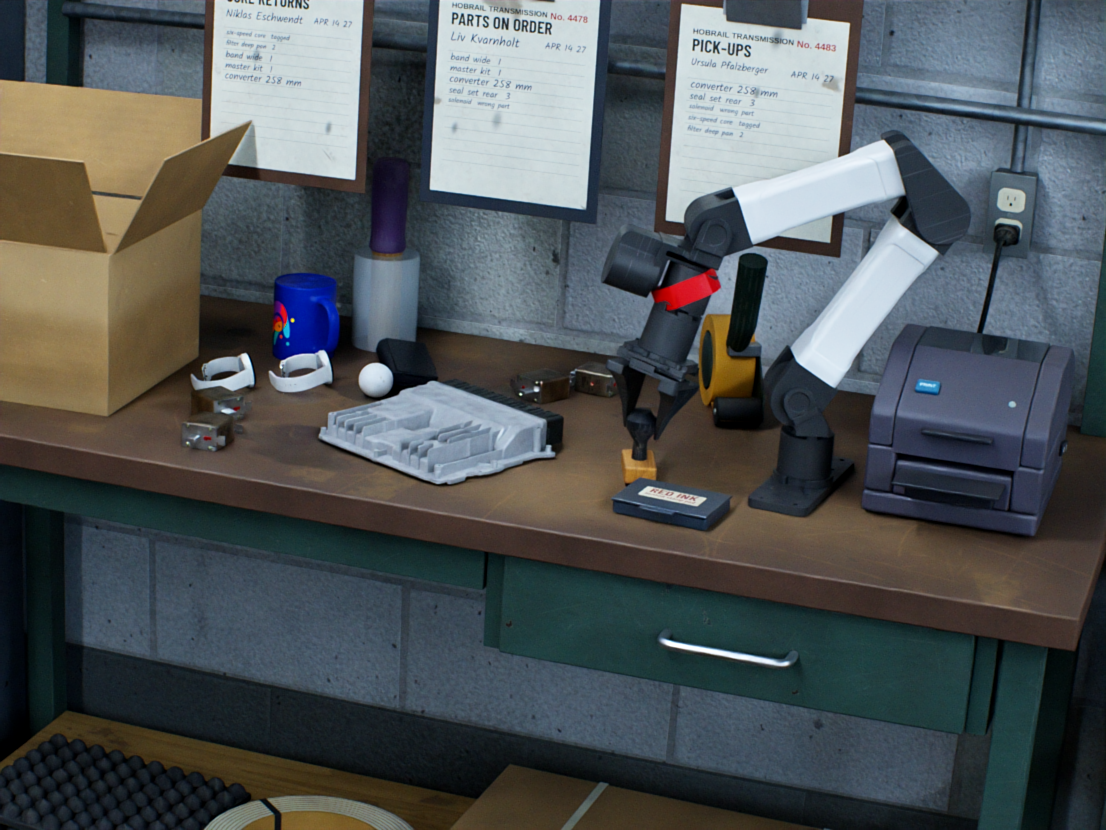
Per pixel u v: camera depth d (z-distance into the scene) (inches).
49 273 112.58
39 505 112.51
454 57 115.54
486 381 123.10
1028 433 104.33
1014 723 100.40
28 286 113.06
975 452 105.20
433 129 116.88
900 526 106.42
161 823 126.51
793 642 101.88
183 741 141.18
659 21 123.77
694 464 112.75
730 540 103.48
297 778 137.71
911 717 101.19
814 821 133.57
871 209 123.12
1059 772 125.02
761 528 105.12
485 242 130.06
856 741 131.44
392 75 129.05
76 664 145.79
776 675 102.54
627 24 124.33
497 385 122.57
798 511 106.69
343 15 116.67
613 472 110.96
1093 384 120.00
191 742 141.13
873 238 123.47
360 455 110.98
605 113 126.03
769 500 107.37
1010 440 104.57
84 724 142.29
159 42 132.81
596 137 114.52
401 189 125.20
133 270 114.46
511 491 107.65
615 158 126.52
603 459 112.62
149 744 140.43
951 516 106.33
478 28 114.77
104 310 112.37
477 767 139.14
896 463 106.50
